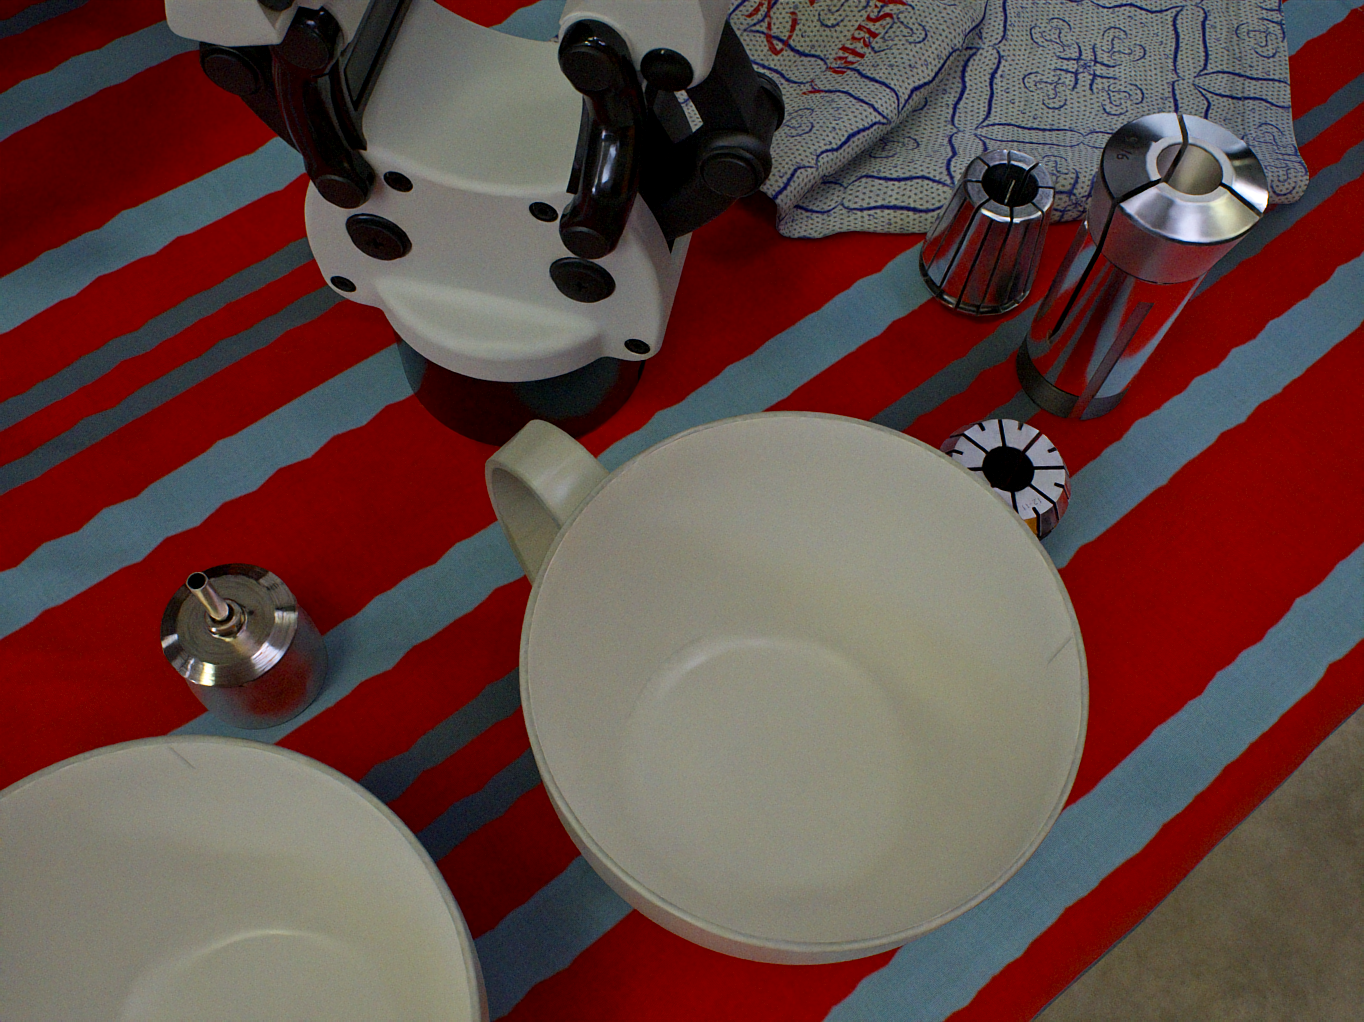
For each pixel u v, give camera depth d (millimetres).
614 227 256
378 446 335
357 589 318
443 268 291
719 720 304
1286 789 1249
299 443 335
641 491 263
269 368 344
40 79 381
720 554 297
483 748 303
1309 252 381
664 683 307
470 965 209
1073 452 347
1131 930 307
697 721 304
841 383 352
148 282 354
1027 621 261
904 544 285
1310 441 354
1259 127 396
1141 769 309
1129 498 343
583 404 326
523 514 287
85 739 299
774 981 284
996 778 270
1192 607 330
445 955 255
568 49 227
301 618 289
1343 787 1254
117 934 264
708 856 290
